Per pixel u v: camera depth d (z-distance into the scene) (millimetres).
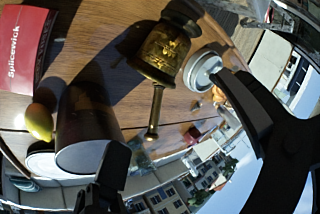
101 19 142
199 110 499
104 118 152
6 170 381
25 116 122
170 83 169
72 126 120
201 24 225
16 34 54
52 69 147
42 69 135
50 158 241
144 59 158
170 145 622
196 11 183
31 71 94
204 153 2871
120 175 76
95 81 206
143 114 334
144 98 296
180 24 146
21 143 173
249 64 2000
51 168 271
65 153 109
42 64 128
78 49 154
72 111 137
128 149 96
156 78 155
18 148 172
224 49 319
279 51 1354
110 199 60
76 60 163
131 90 261
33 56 86
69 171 136
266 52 1623
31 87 104
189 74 283
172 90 327
